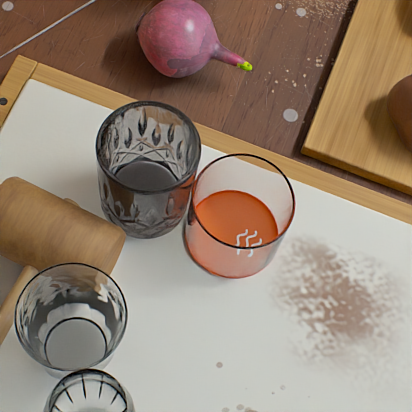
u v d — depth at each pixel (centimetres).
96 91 79.6
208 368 70.2
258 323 72.1
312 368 71.0
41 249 67.0
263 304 72.7
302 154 83.8
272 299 73.0
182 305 72.0
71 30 86.6
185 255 73.7
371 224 76.6
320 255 74.9
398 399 70.7
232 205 75.8
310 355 71.4
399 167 82.4
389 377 71.4
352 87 85.4
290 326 72.2
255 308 72.5
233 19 89.1
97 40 86.5
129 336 70.6
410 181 82.0
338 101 84.6
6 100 78.1
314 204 76.8
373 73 86.3
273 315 72.5
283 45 88.4
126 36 87.0
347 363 71.5
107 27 87.2
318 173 78.6
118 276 72.4
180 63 81.0
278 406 69.5
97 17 87.5
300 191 77.2
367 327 72.8
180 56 80.4
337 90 85.1
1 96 78.5
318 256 74.9
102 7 88.0
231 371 70.3
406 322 73.4
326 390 70.4
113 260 70.6
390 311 73.6
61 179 75.3
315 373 70.9
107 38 86.7
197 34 80.3
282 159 78.8
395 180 81.9
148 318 71.3
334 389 70.5
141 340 70.5
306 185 77.5
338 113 84.1
